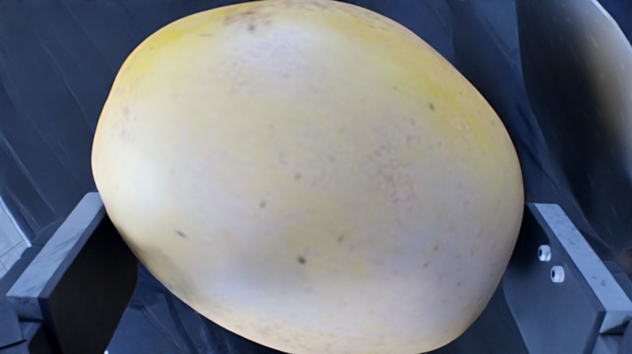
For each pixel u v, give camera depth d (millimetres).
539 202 141
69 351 82
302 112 75
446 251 82
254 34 79
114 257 102
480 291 90
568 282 84
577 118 104
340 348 90
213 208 77
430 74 82
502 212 86
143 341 139
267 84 75
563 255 87
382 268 80
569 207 142
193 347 140
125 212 85
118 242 104
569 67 100
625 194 96
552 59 105
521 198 92
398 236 79
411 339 90
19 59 129
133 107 81
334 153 75
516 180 90
